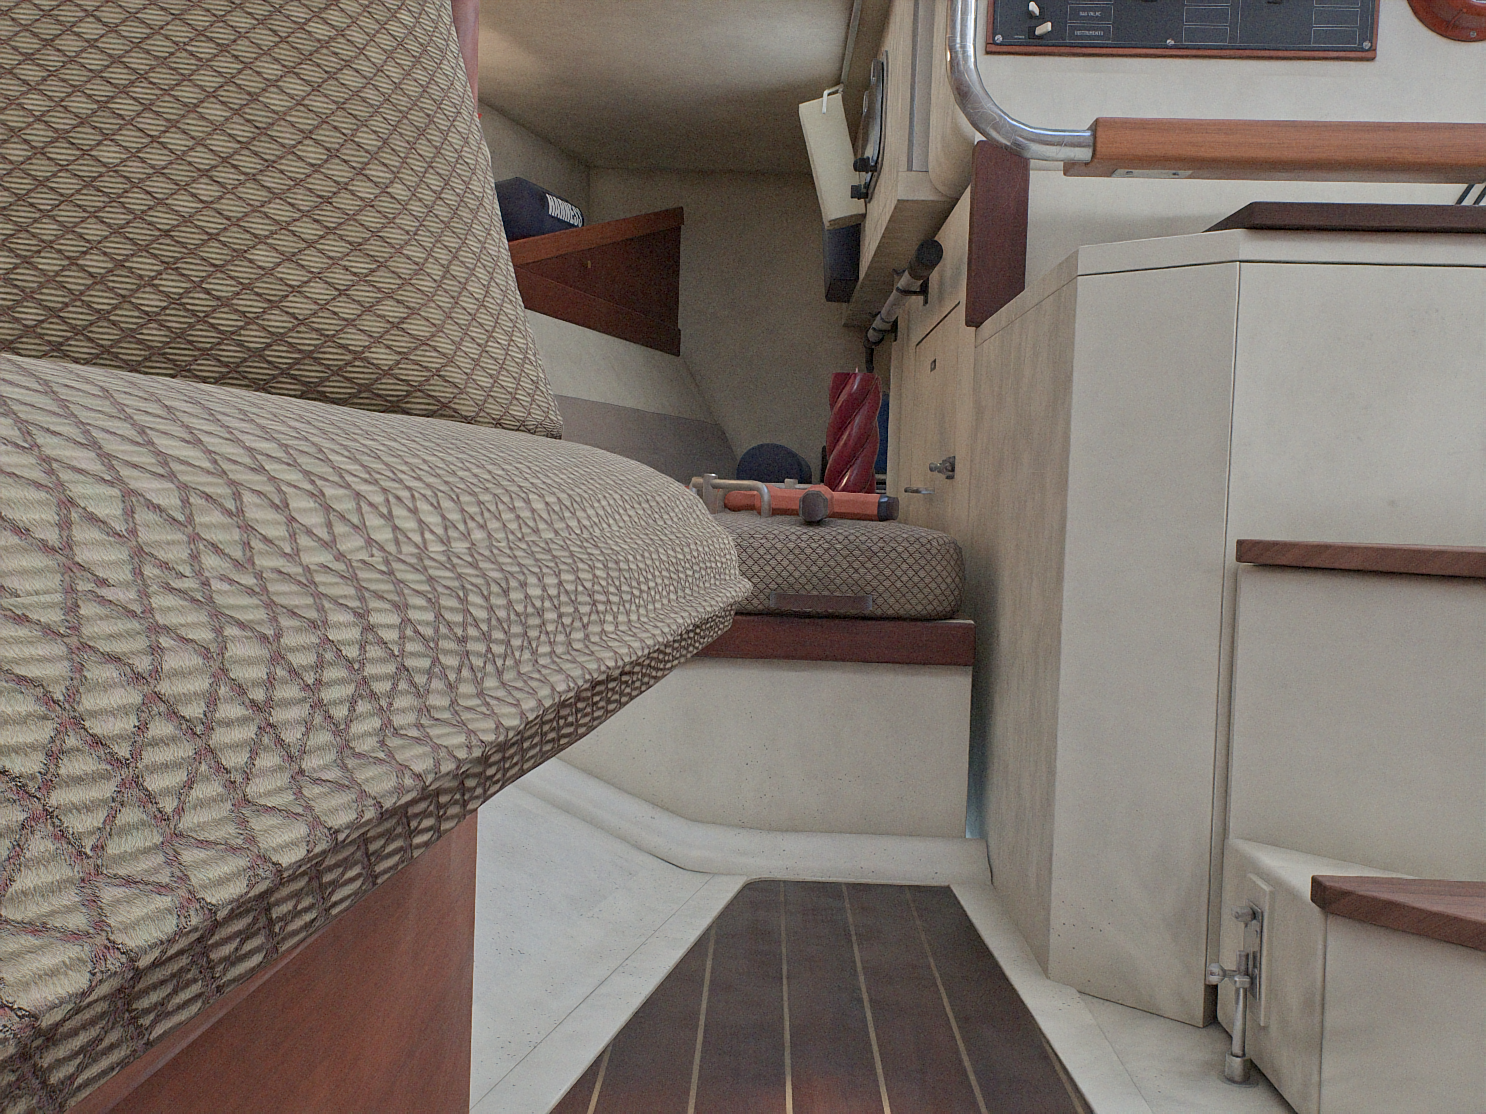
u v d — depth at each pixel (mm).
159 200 579
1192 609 1061
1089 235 1649
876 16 2296
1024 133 1416
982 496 1575
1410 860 947
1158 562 1078
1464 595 921
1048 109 1651
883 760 1474
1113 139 1406
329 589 184
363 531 210
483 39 2482
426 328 582
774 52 2497
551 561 296
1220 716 1050
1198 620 1058
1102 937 1115
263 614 162
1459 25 1637
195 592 153
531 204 2745
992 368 1535
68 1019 108
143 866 125
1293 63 1653
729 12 2299
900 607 1446
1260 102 1649
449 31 640
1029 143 1417
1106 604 1108
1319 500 1041
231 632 152
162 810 130
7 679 113
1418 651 942
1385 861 959
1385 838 959
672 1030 1022
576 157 3333
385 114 604
